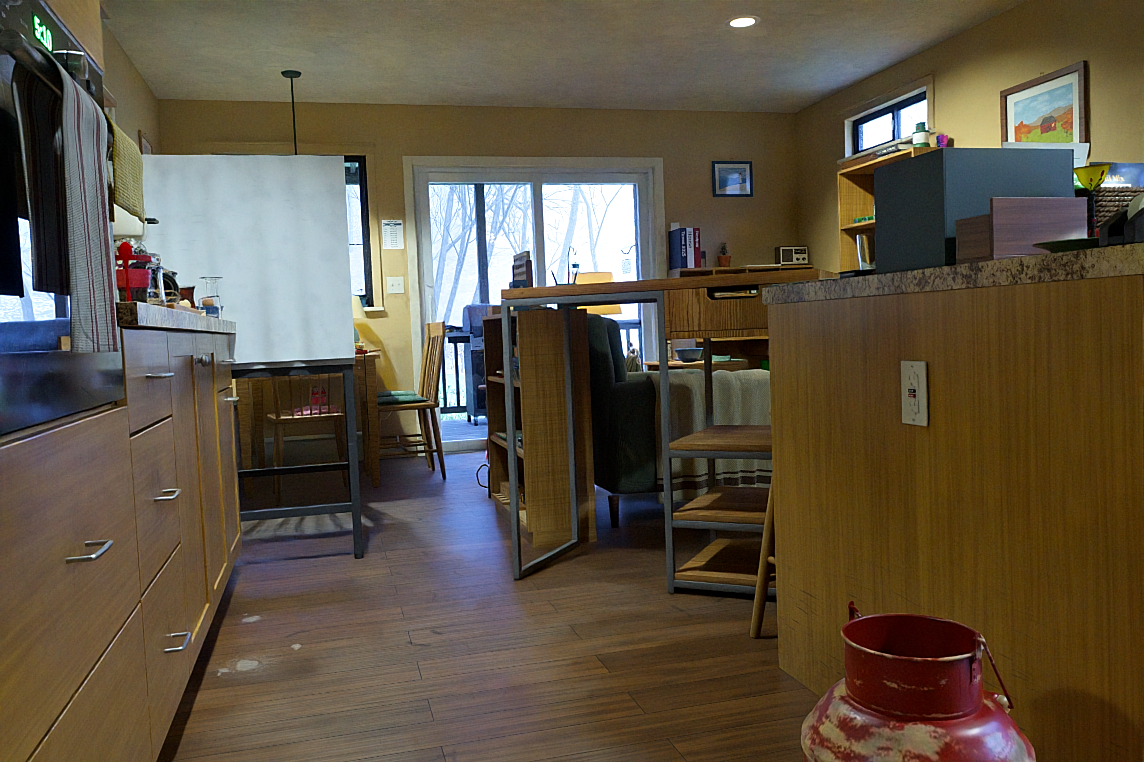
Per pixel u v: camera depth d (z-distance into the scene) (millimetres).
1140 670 1204
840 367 1865
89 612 1237
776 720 1910
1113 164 1738
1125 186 1735
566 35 4943
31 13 1130
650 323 6863
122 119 4730
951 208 1540
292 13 4433
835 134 6501
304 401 6167
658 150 6750
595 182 6707
